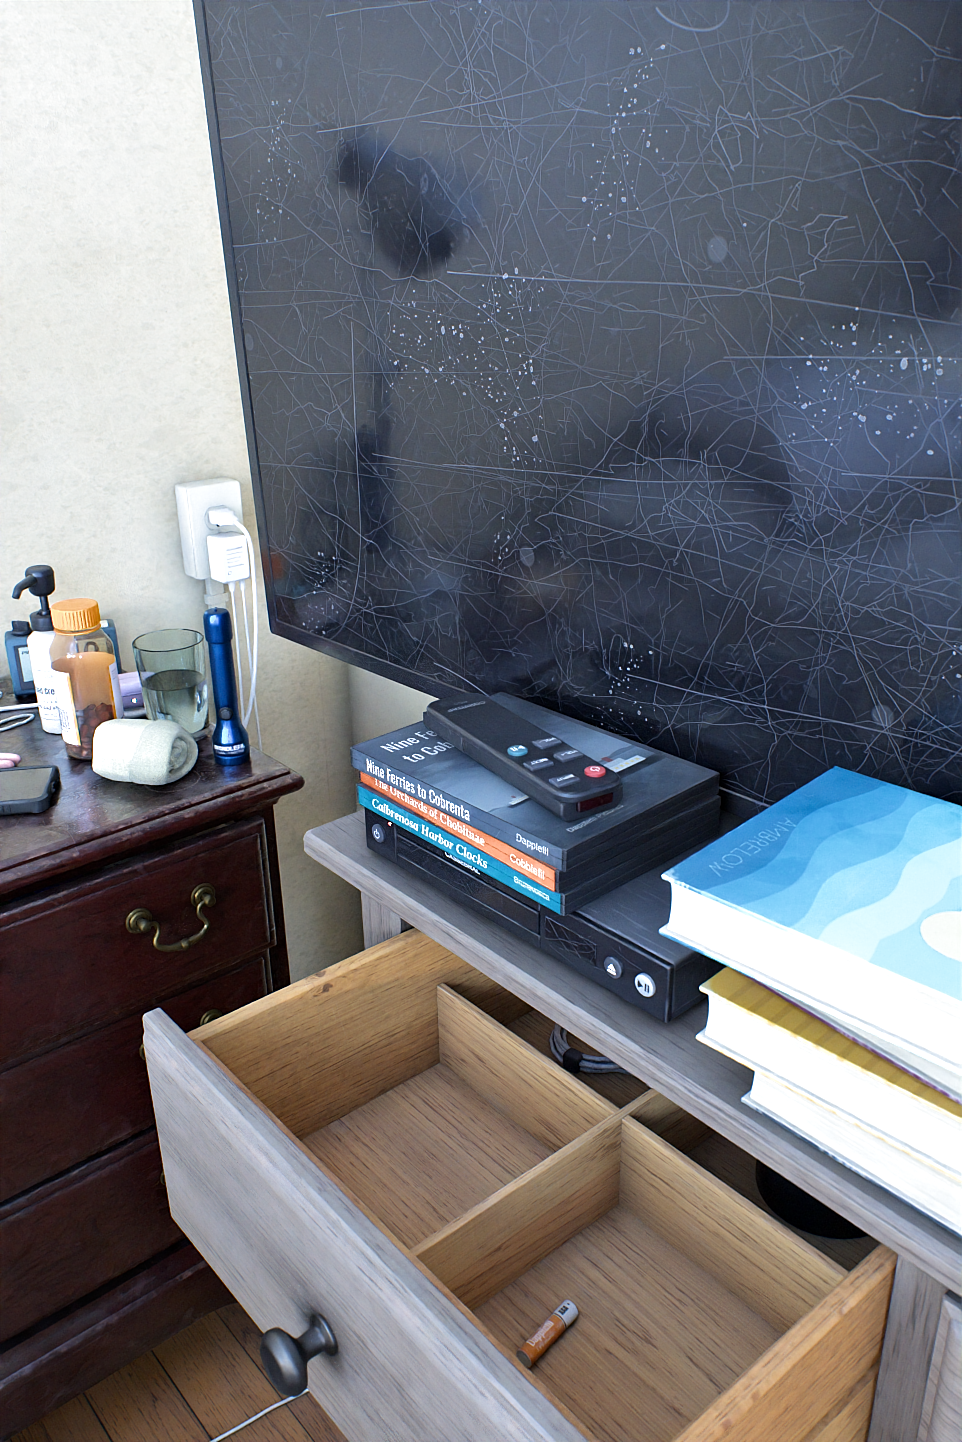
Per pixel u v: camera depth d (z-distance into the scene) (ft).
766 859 1.722
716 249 2.006
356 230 2.661
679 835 2.264
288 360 3.007
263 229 2.911
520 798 2.223
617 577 2.412
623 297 2.179
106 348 4.421
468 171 2.360
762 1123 1.793
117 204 4.293
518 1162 2.529
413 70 2.382
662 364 2.163
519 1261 2.235
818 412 1.963
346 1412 1.966
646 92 2.009
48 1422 4.244
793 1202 2.328
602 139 2.104
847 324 1.877
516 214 2.304
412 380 2.683
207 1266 4.091
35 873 3.207
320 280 2.811
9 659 4.229
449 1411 1.646
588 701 2.592
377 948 2.609
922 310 1.782
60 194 4.157
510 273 2.364
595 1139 2.284
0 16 3.876
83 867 3.362
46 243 4.174
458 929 2.301
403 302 2.622
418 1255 2.025
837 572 2.032
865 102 1.746
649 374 2.191
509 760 2.237
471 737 2.345
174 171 4.392
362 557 3.042
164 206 4.405
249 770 3.684
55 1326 3.789
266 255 2.935
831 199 1.831
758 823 1.825
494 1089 2.669
